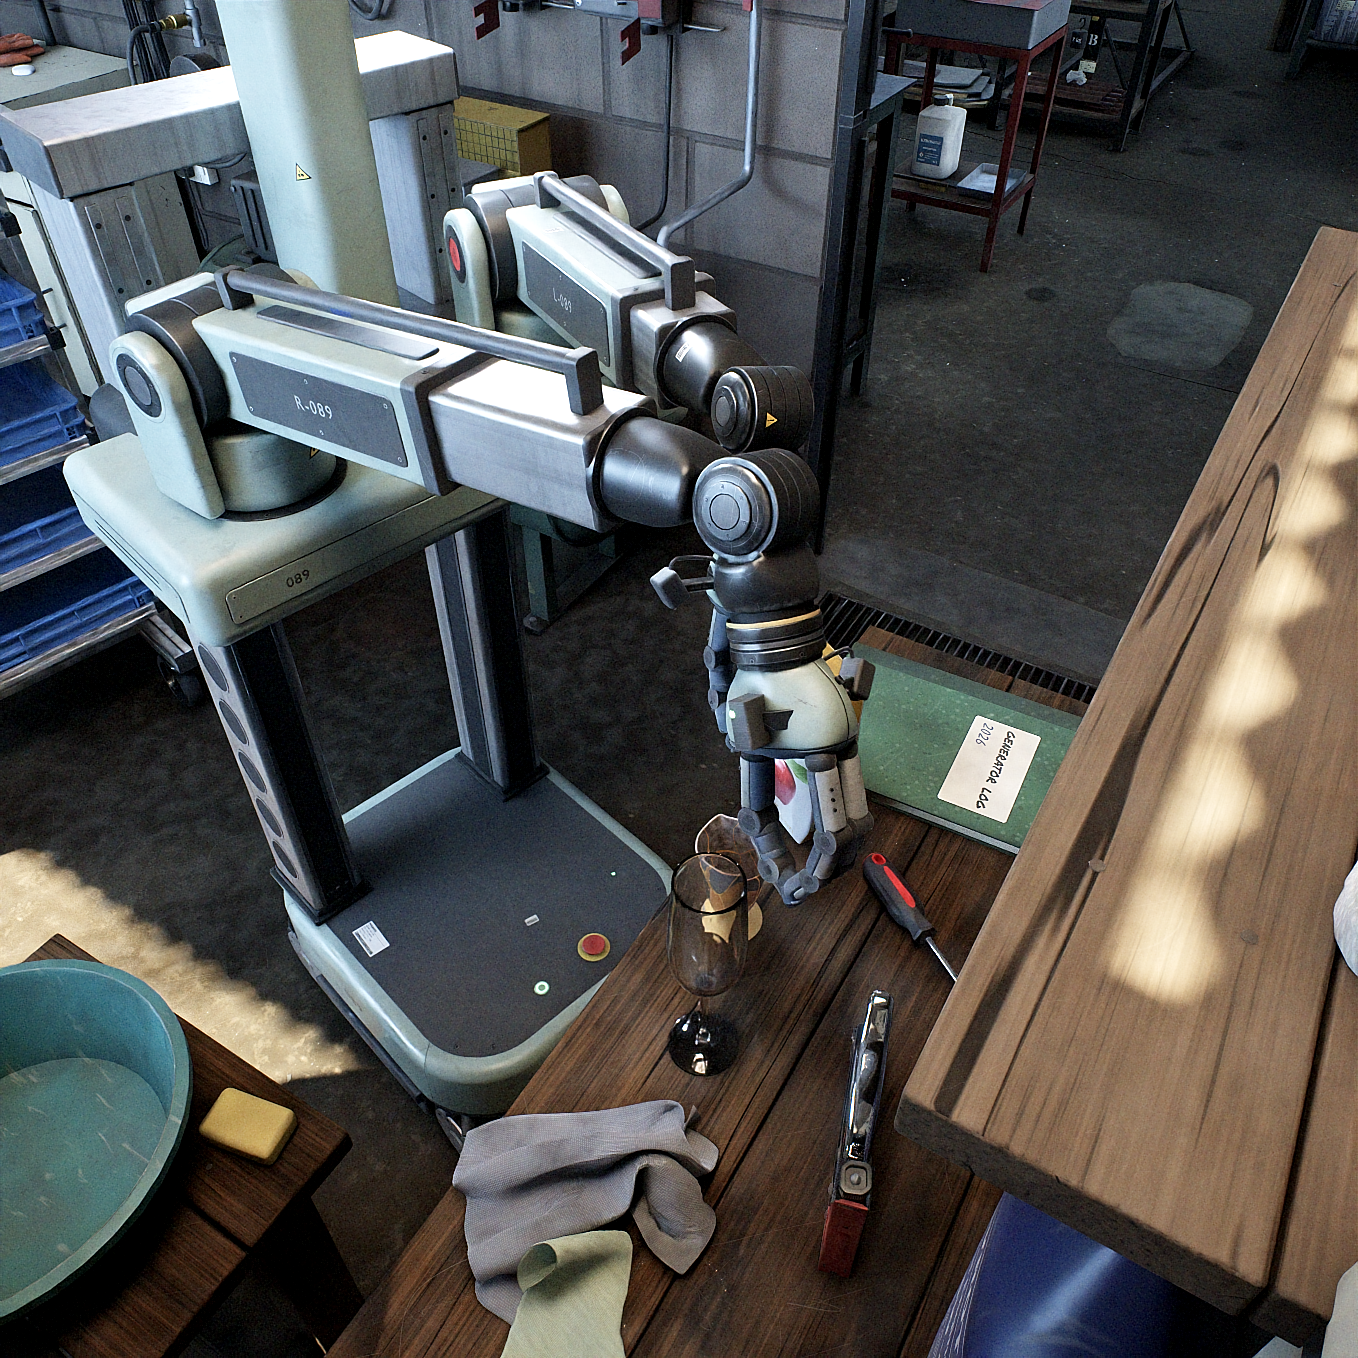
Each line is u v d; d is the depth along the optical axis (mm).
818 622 679
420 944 1654
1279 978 365
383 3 2472
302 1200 1053
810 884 702
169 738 2324
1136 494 3001
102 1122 1083
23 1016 1103
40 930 1978
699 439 698
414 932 1669
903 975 959
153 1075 1097
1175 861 400
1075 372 3499
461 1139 1611
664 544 2828
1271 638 489
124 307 1054
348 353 814
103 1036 1117
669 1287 782
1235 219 4430
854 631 2731
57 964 1091
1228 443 608
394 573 2736
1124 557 2794
